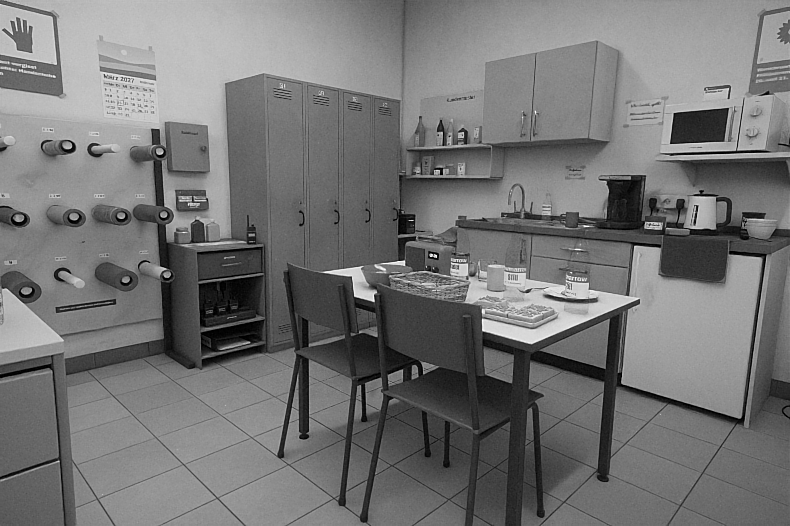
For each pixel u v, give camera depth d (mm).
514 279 1732
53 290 2787
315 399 2621
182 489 1855
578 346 2967
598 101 3086
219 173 3402
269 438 2220
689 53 2930
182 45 3135
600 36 3269
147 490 1849
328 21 3883
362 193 3691
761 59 2701
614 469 2041
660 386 2664
